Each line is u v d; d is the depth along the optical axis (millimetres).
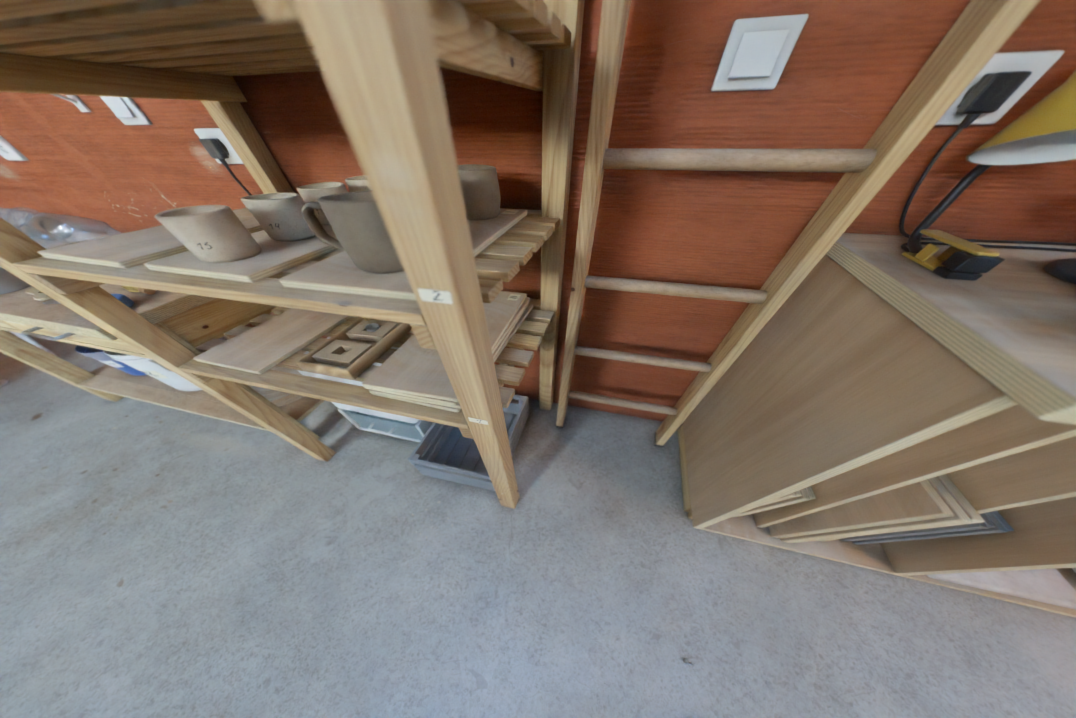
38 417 1238
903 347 365
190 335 727
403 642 687
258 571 801
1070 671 639
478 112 534
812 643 678
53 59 406
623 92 469
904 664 650
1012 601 664
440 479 1001
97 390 1247
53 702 622
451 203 219
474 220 536
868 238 515
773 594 748
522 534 865
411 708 610
